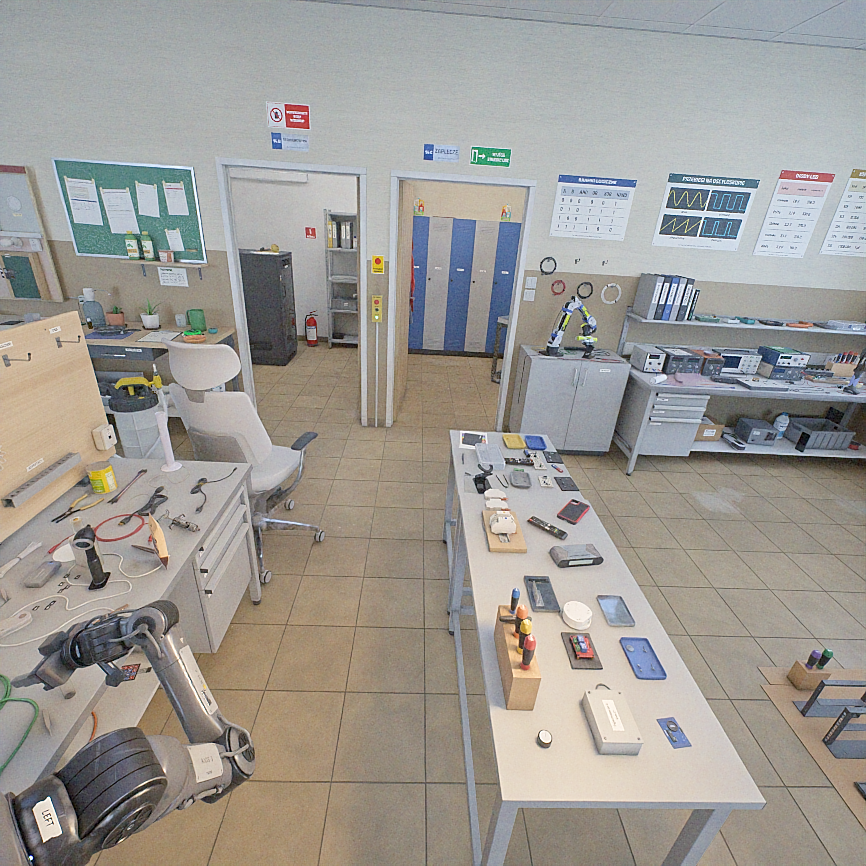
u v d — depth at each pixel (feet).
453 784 5.207
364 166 10.835
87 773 1.745
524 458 7.217
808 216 11.502
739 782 3.123
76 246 11.429
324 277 20.992
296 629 6.990
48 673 2.639
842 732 6.028
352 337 21.846
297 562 8.312
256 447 7.034
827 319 12.683
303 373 17.840
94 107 10.223
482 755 5.508
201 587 5.346
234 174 18.960
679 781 3.106
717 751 3.302
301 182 19.296
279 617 7.174
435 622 7.272
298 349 20.822
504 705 3.518
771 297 12.386
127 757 1.824
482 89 10.228
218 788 2.397
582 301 12.326
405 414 14.786
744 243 11.767
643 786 3.064
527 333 12.678
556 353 11.855
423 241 19.049
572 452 12.873
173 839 4.606
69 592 4.172
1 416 4.461
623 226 11.514
